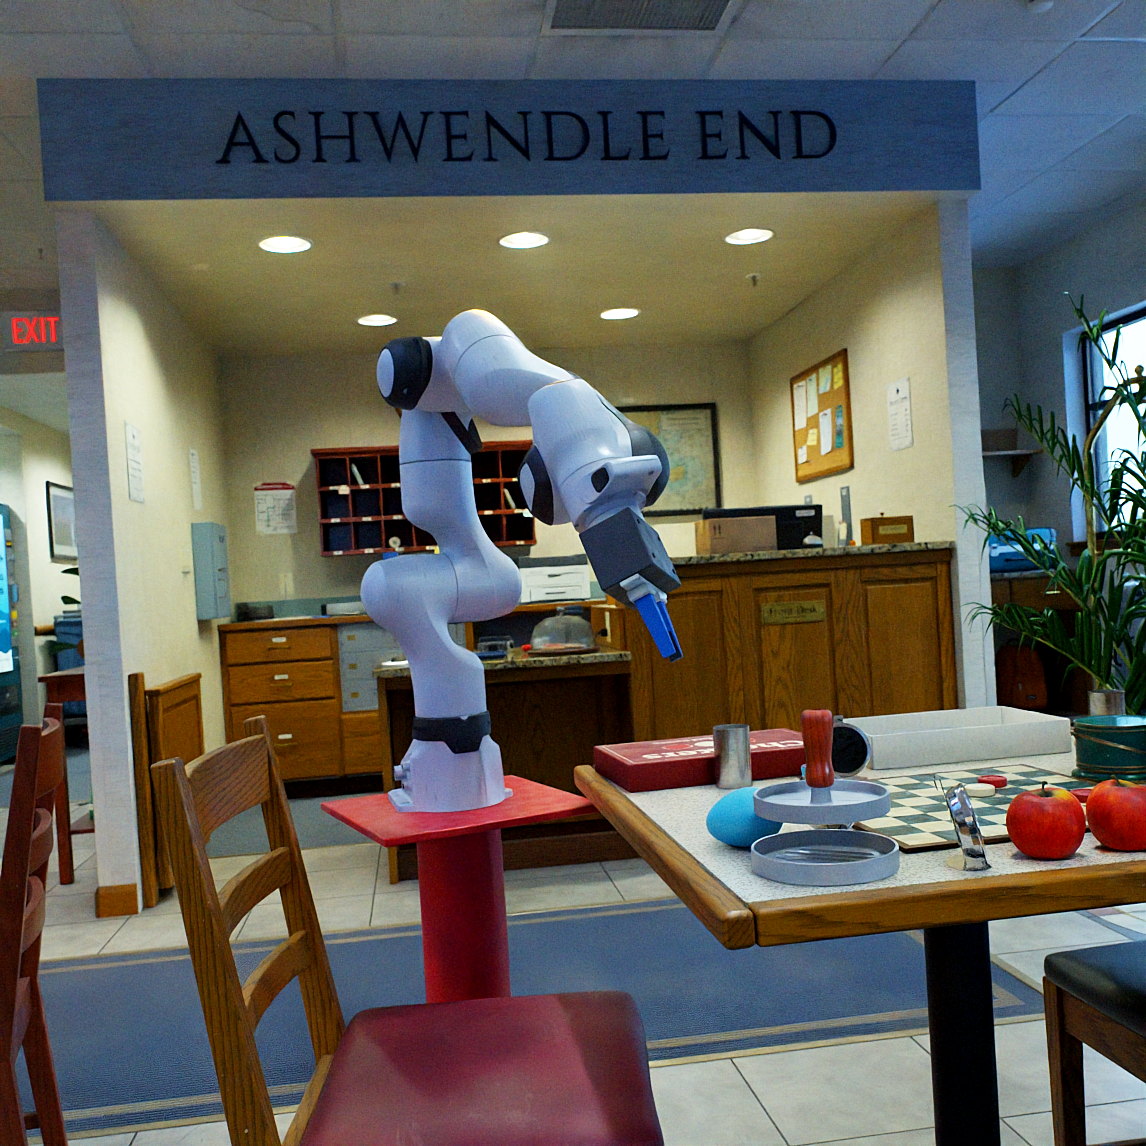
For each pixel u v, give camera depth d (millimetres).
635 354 6552
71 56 3539
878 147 4084
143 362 4407
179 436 5014
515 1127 1149
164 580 4535
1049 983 1569
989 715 1749
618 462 1208
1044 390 6664
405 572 1691
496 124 3872
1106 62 4044
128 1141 2200
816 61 3895
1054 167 5121
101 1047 2678
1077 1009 1518
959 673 4284
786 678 4206
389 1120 1177
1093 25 3763
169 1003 2945
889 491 4808
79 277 3792
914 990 2726
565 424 1280
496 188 3889
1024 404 6889
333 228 4129
